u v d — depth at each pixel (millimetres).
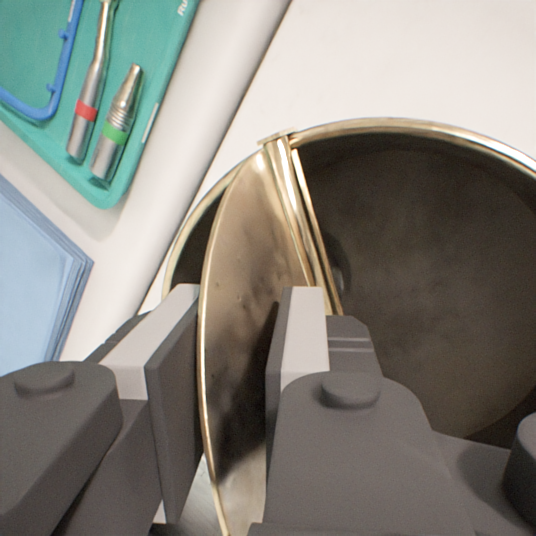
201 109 336
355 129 78
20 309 459
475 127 260
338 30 278
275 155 81
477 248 113
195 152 353
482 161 90
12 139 432
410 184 111
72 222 425
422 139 87
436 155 105
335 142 91
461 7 248
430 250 117
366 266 126
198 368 61
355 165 113
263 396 74
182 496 59
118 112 343
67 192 418
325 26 281
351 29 275
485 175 104
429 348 133
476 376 132
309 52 289
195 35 321
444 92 262
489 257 113
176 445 55
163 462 53
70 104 384
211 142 353
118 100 339
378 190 114
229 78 324
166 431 51
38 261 424
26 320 460
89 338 458
